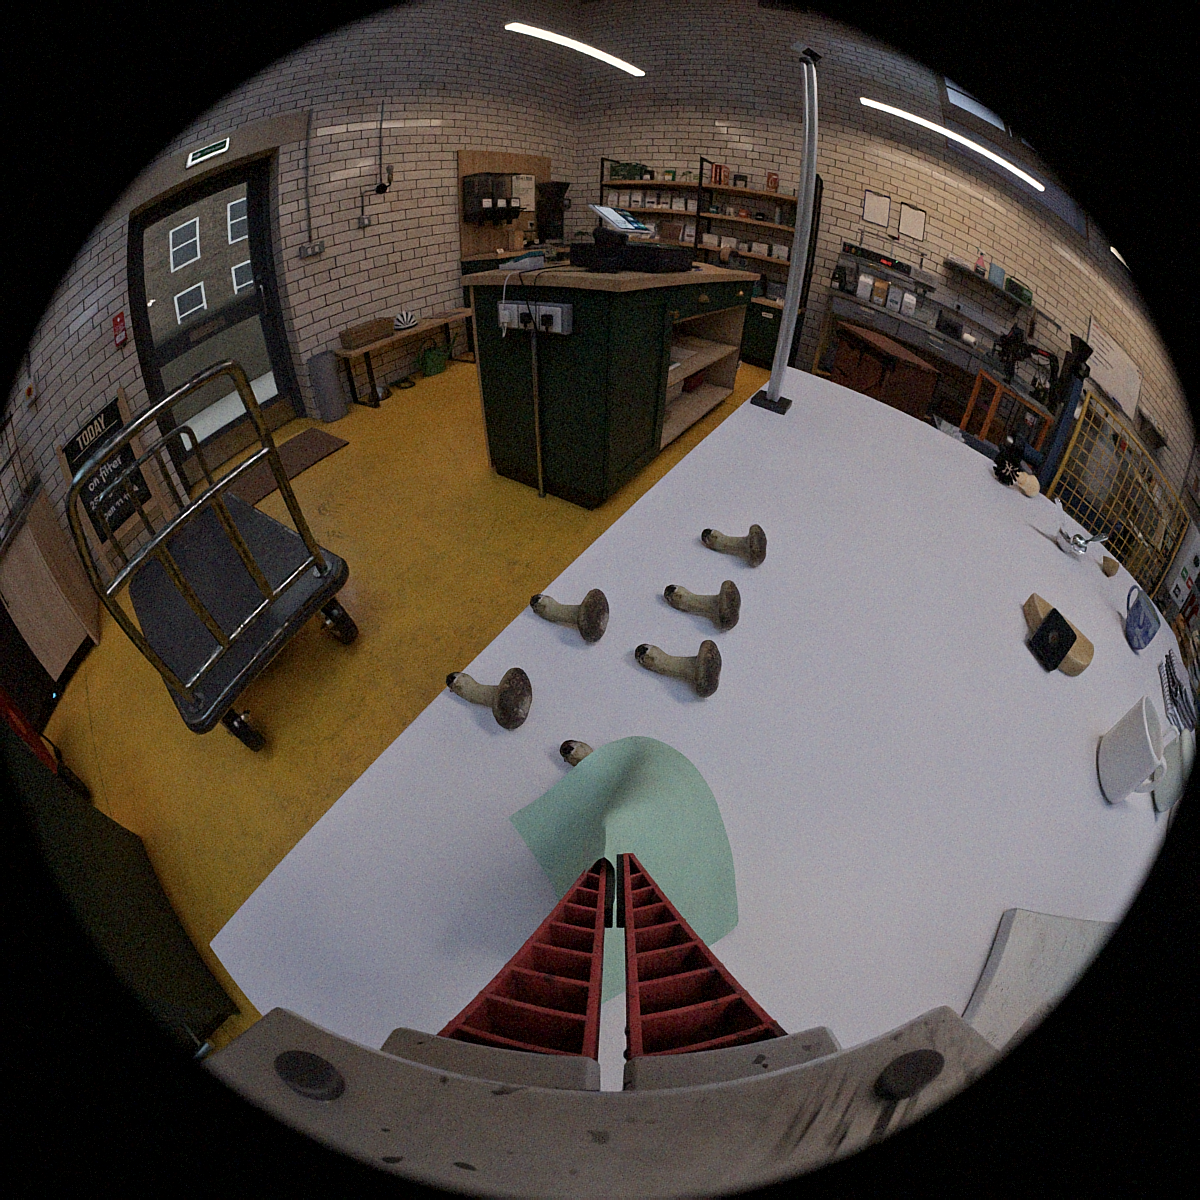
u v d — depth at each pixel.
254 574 0.826
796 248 0.439
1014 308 1.678
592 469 1.563
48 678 0.686
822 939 0.165
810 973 0.151
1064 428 0.526
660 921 0.080
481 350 1.468
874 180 1.745
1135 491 1.184
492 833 0.216
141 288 0.885
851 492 0.469
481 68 1.357
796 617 0.331
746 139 2.049
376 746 1.016
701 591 0.348
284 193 1.246
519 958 0.058
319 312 2.064
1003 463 0.548
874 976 0.139
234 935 0.133
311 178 1.314
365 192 1.716
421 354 2.998
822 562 0.378
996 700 0.264
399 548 1.551
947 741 0.245
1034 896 0.131
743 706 0.276
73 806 0.313
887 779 0.232
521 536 1.603
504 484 1.842
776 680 0.290
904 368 1.473
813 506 0.441
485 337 1.416
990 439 2.232
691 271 1.426
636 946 0.069
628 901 0.084
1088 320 1.055
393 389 2.783
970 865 0.174
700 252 3.135
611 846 0.108
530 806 0.228
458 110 1.648
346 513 1.712
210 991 0.331
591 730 0.264
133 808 0.668
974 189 1.132
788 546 0.391
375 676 1.166
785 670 0.296
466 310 2.832
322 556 1.029
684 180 2.651
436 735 0.256
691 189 2.694
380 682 1.154
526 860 0.206
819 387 0.751
